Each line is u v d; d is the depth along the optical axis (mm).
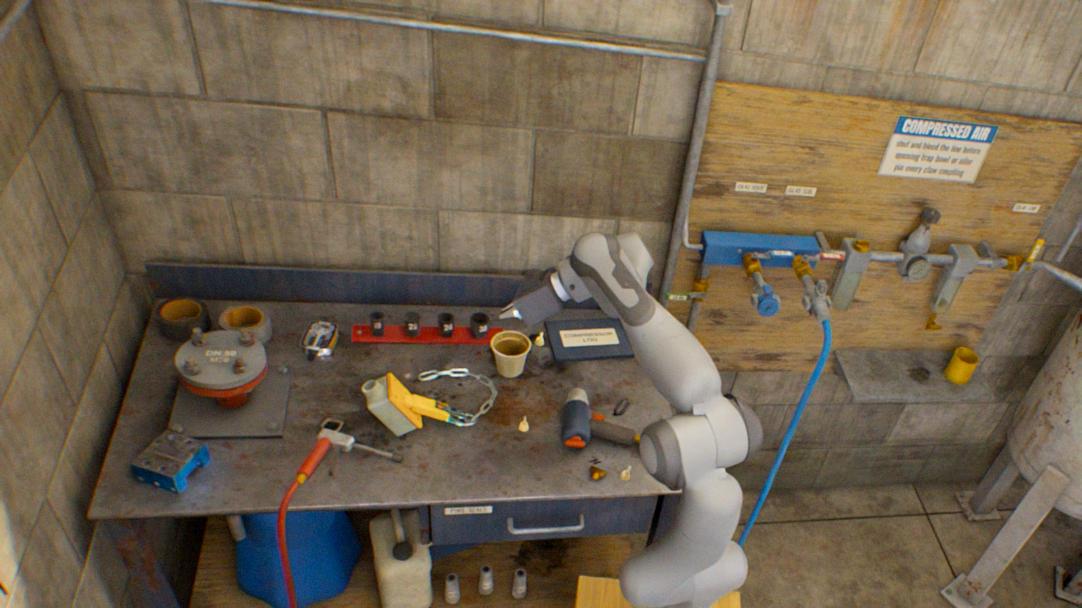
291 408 1936
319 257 2142
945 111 2207
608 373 2235
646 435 1431
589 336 2295
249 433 1851
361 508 1852
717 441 1439
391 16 1772
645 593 1606
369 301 2210
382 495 1833
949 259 2471
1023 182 2436
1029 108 2285
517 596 2428
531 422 2063
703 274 2308
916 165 2308
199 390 1773
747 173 2212
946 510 3435
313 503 1783
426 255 2206
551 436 2047
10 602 1492
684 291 2454
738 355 2693
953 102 2220
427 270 2239
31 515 1572
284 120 1878
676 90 2028
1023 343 2994
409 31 1801
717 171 2188
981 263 2507
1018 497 3577
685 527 1494
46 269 1648
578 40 1857
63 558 1697
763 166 2207
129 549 1778
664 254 2370
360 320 2169
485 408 2061
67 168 1749
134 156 1864
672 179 2202
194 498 1731
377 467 1878
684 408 1453
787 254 2235
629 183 2182
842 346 2768
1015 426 2822
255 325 2015
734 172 2201
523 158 2068
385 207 2083
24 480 1549
